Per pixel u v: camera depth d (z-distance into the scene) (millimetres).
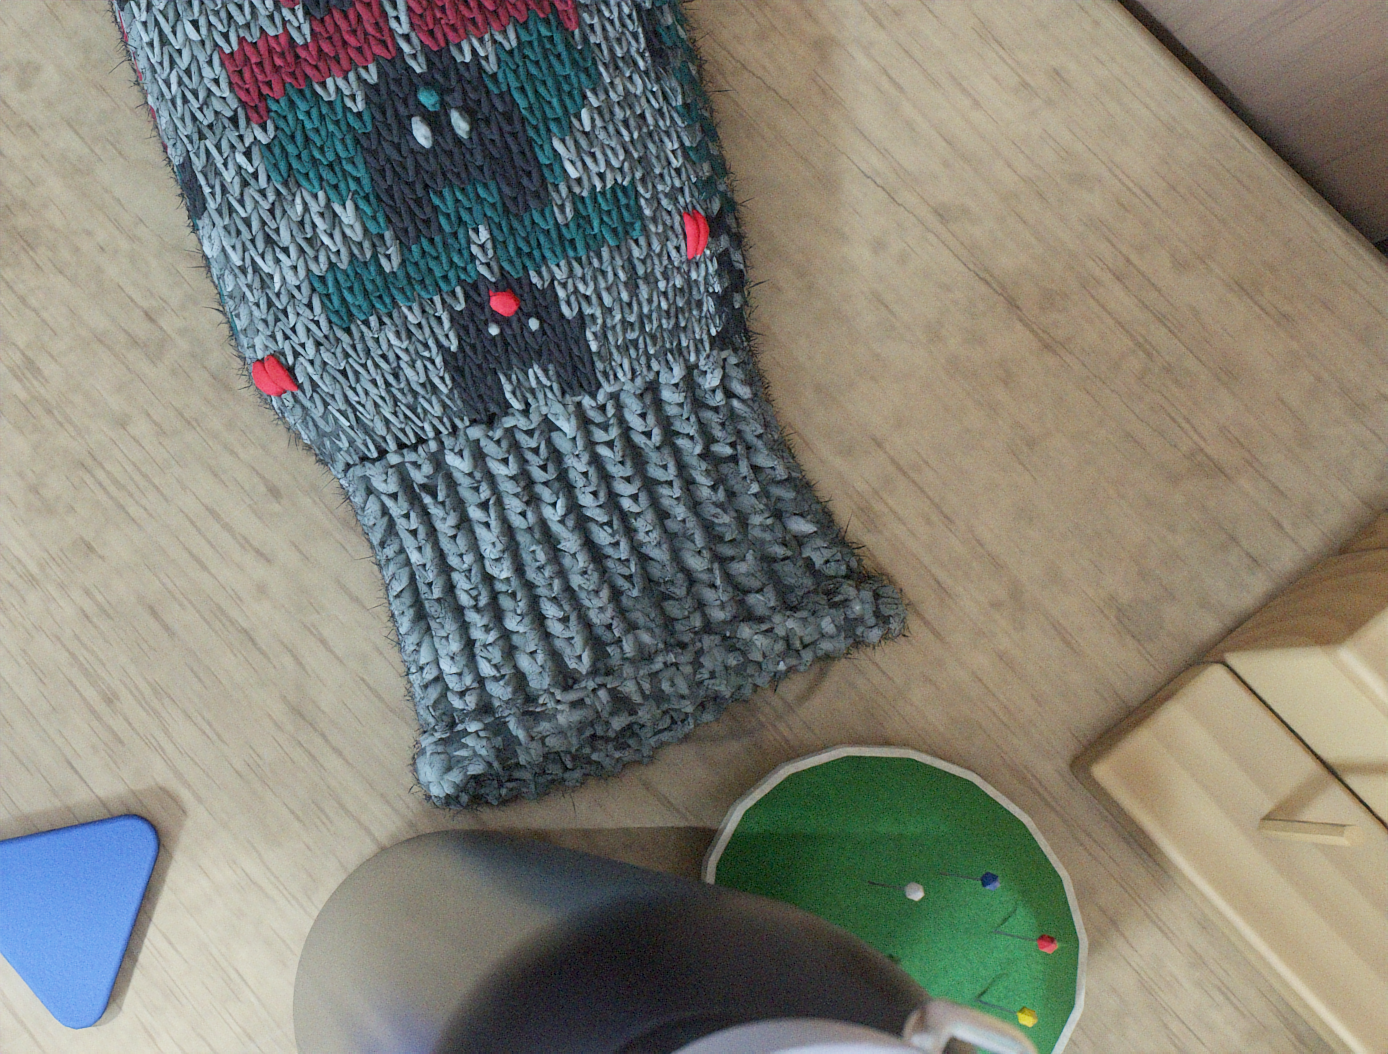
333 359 452
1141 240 480
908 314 478
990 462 471
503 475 451
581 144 455
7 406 477
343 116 457
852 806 424
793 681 462
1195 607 464
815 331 477
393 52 459
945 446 472
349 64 459
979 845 418
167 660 464
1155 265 479
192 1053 448
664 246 456
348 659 464
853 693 461
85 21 495
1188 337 476
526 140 455
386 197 453
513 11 461
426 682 449
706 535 449
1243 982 448
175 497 472
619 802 457
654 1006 257
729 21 493
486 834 428
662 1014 256
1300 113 477
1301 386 473
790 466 458
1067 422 472
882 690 461
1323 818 443
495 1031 264
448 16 460
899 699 461
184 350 479
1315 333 476
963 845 418
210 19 466
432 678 449
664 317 455
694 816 456
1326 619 429
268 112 460
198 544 470
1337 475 469
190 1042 448
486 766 438
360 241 453
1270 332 476
